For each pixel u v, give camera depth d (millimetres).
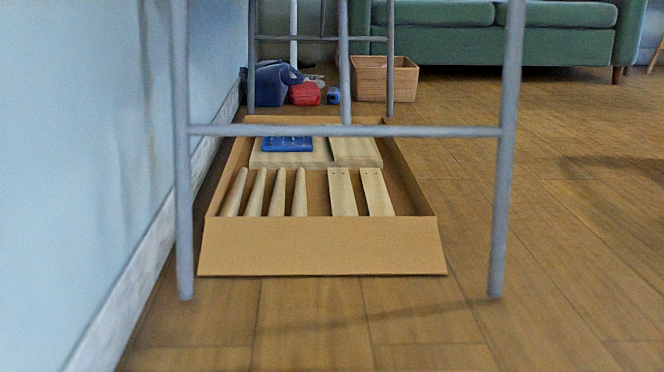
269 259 1182
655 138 2218
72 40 746
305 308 1057
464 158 1932
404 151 1994
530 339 981
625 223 1449
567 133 2263
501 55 3183
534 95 2962
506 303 1086
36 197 646
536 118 2489
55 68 695
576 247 1316
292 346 950
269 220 1258
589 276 1190
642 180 1758
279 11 3827
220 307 1055
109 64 889
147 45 1105
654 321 1039
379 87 2712
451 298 1099
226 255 1185
